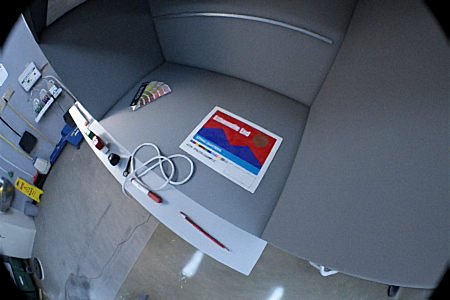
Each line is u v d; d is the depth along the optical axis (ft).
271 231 0.921
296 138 1.583
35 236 2.516
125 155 1.561
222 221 1.234
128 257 3.232
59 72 0.858
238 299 2.770
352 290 2.322
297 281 2.903
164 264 3.246
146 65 2.178
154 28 1.817
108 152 1.589
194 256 3.407
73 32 0.726
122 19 1.231
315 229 0.419
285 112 1.764
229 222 1.207
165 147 1.565
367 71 0.395
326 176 0.550
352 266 0.172
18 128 1.988
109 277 2.760
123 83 1.954
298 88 1.694
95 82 1.471
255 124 1.668
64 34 0.625
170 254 3.405
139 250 3.385
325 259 0.271
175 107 1.844
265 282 2.992
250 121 1.699
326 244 0.310
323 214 0.424
